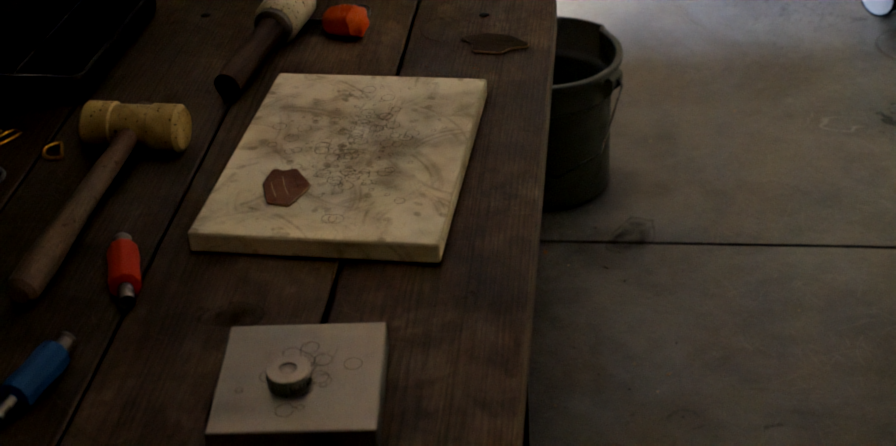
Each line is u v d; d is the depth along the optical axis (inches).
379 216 44.62
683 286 98.25
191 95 54.46
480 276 42.78
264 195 46.11
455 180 46.35
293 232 44.06
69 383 39.24
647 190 109.65
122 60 57.56
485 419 37.03
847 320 93.92
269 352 38.44
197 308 42.07
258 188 46.53
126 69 56.80
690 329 93.93
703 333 93.48
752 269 99.62
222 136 51.42
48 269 42.91
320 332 39.12
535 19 59.03
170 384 38.97
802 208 106.26
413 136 49.10
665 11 138.88
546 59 55.65
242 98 54.02
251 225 44.54
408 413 37.39
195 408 38.02
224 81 53.31
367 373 37.43
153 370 39.56
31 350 40.66
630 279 99.31
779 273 99.03
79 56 56.64
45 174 49.63
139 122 49.53
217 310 41.93
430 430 36.76
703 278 98.97
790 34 132.86
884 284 97.26
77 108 53.98
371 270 43.36
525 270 42.94
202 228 44.53
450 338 40.16
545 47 56.61
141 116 49.59
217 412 36.34
